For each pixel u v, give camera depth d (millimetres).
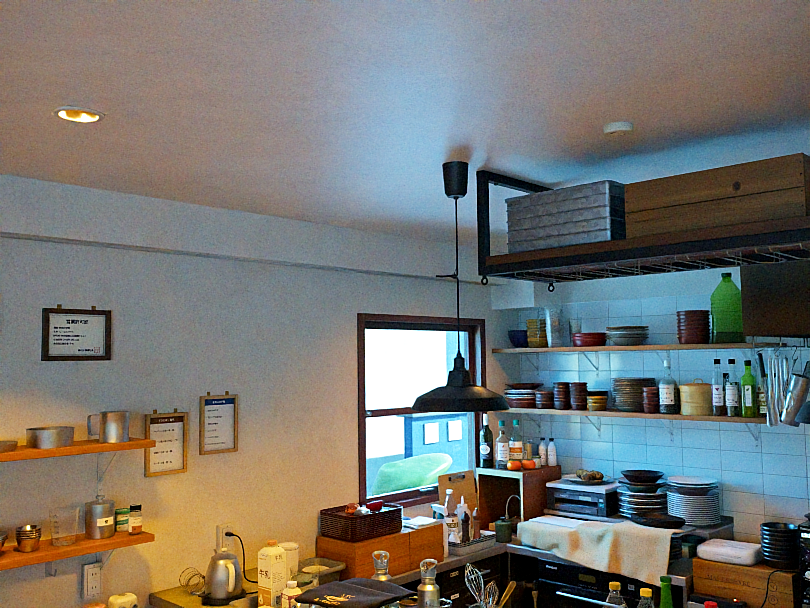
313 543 3552
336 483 3674
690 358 4073
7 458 2419
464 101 1893
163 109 1925
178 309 3127
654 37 1529
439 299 4296
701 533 3685
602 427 4405
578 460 4501
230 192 2873
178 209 3020
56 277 2783
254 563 3315
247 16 1413
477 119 2036
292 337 3538
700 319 3836
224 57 1602
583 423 4490
